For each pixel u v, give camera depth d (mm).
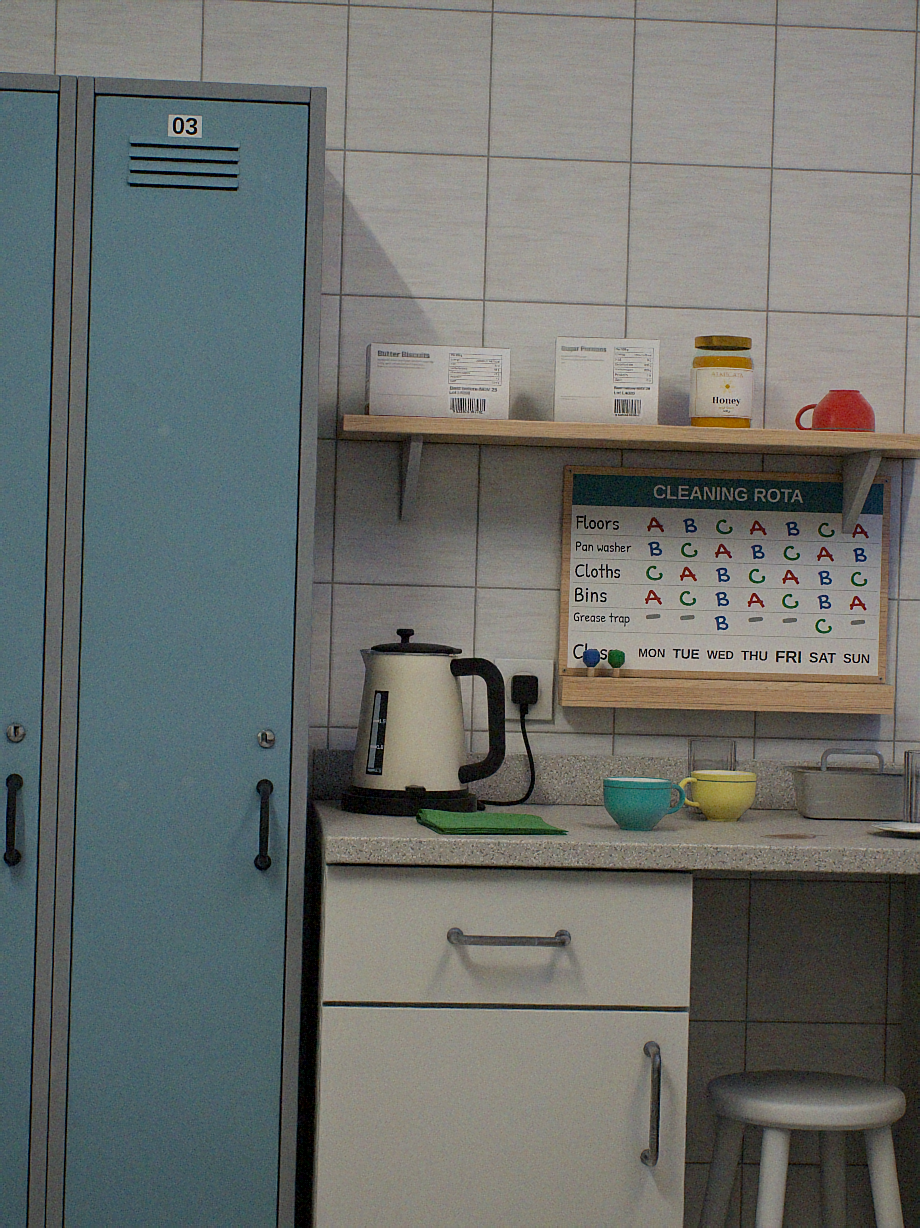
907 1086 3727
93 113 3209
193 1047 3229
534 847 3185
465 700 3721
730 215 3745
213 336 3222
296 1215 3709
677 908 3223
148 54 3674
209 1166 3233
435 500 3714
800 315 3755
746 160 3746
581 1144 3216
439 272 3711
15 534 3205
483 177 3715
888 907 3774
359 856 3168
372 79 3700
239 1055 3234
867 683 3755
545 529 3728
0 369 3201
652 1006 3223
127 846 3220
